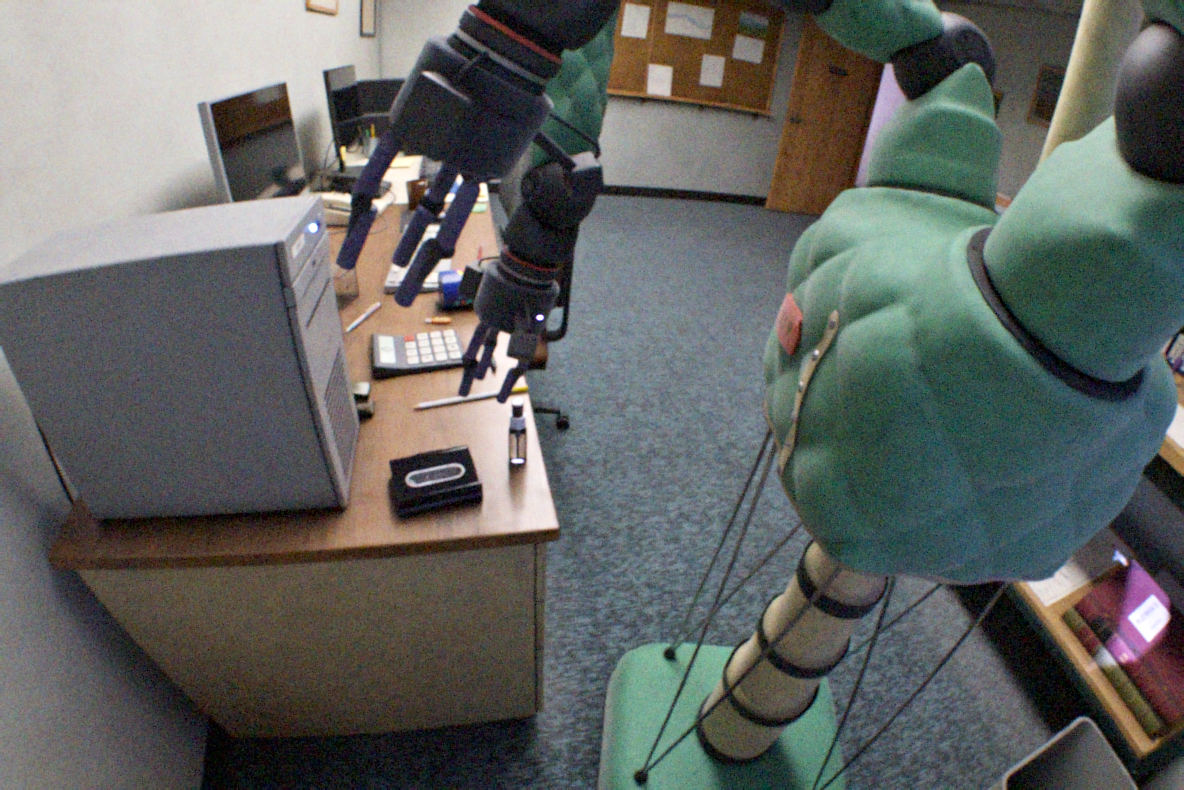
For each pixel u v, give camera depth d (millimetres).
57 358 417
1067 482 336
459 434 817
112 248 419
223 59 1065
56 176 532
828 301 433
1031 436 298
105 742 542
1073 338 260
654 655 1139
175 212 514
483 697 968
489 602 773
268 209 522
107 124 642
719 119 4664
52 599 510
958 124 422
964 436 325
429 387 905
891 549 402
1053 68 2728
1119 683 905
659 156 4763
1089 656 1003
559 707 1183
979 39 407
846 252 437
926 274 340
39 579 491
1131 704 862
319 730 928
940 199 432
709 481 1890
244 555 581
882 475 365
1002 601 1534
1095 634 1002
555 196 482
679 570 1562
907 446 347
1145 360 250
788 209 5248
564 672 1260
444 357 953
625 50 4068
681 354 2586
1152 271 203
